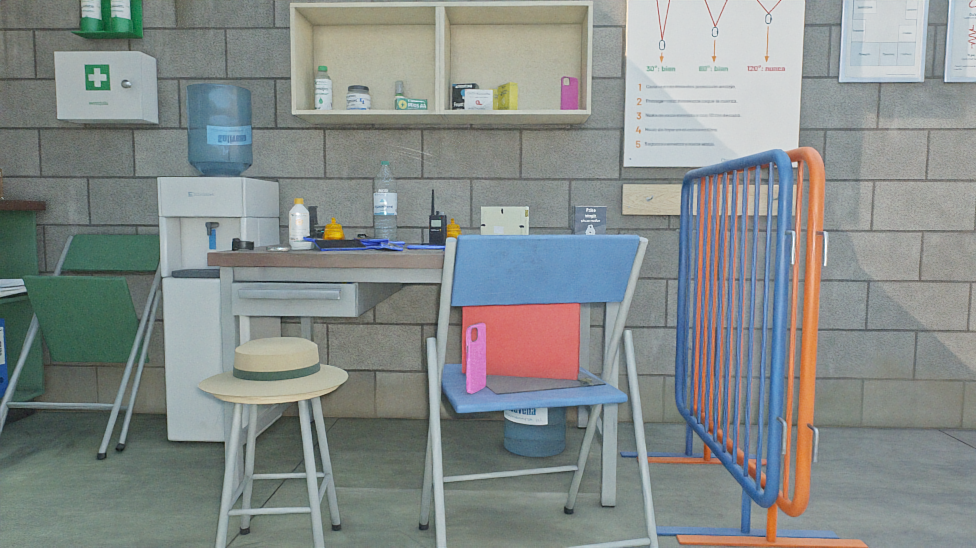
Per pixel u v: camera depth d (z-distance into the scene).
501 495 1.956
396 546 1.650
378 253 1.837
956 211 2.537
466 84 2.474
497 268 1.335
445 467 2.172
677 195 2.557
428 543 1.666
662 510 1.863
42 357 2.697
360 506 1.876
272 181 2.640
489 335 1.573
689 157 2.543
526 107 2.557
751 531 1.726
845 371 2.607
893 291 2.573
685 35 2.505
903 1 2.473
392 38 2.557
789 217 1.480
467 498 1.934
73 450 2.305
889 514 1.848
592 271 1.391
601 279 1.408
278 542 1.666
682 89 2.522
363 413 2.706
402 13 2.404
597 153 2.576
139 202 2.671
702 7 2.493
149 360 2.546
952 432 2.565
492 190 2.606
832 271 2.576
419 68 2.562
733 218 1.840
